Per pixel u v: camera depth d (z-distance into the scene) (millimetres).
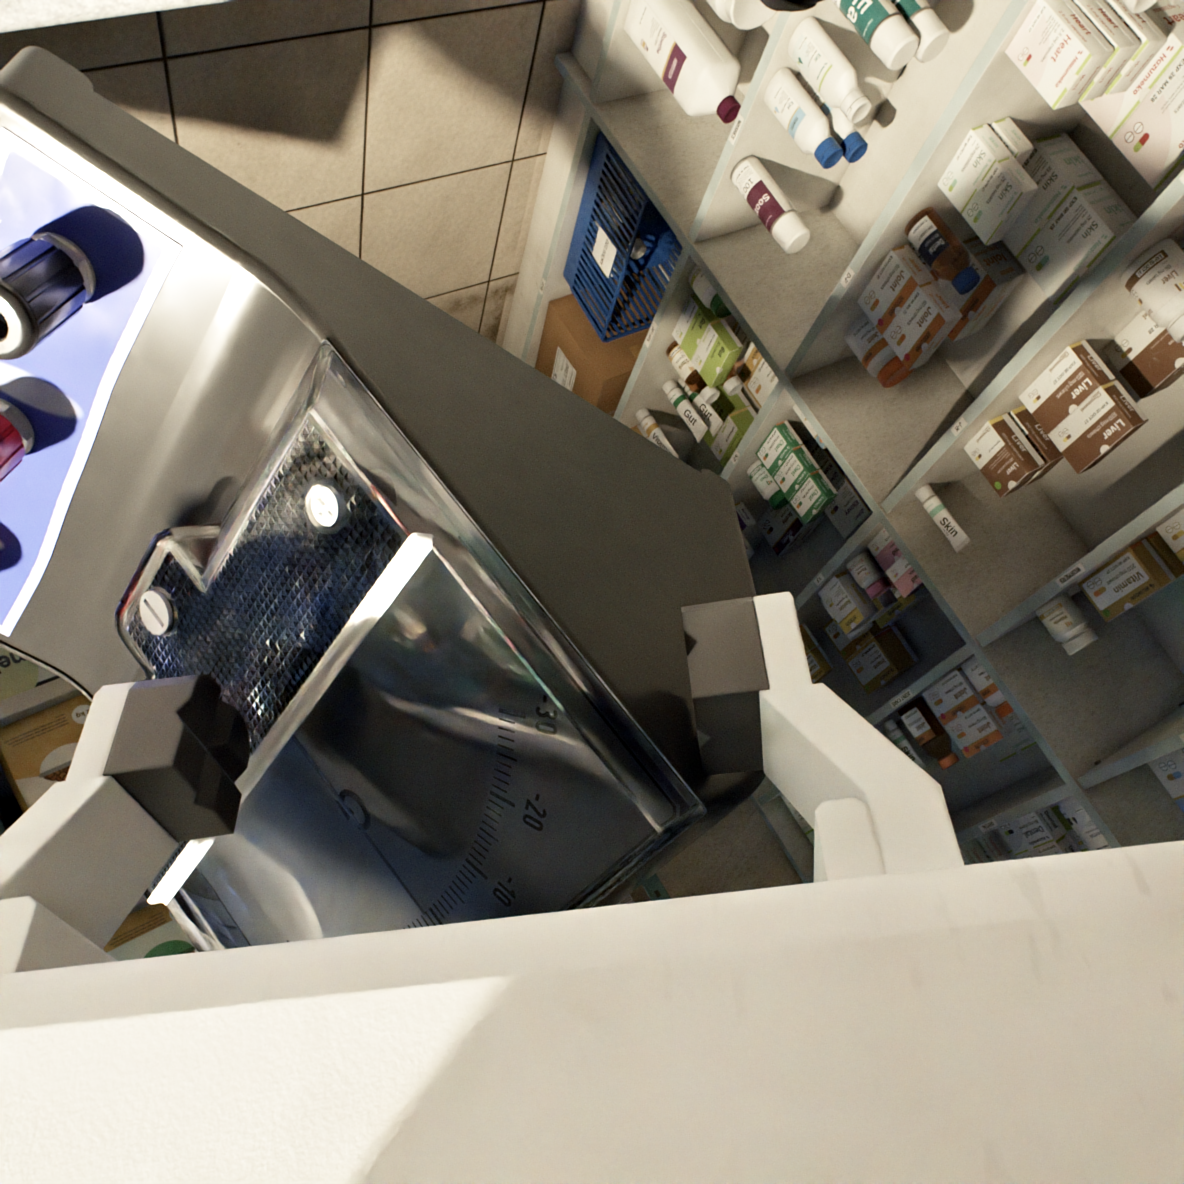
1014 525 1560
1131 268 1082
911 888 95
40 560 178
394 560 130
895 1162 81
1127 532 1185
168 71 1369
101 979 102
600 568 152
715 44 1491
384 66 1542
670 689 144
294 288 146
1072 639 1351
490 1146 86
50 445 164
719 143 1719
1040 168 1311
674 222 1623
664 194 1637
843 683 2250
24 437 160
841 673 2241
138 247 143
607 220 1880
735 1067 87
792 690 121
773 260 1645
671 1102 86
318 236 160
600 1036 90
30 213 141
